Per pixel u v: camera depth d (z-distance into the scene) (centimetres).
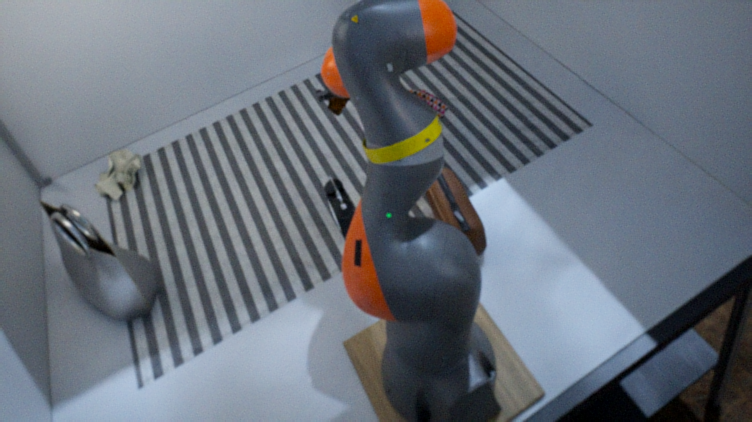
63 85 185.4
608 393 180.1
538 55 204.9
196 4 193.6
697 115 152.8
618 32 167.6
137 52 191.6
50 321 156.3
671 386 178.7
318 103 204.6
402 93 104.3
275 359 138.6
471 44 215.4
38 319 152.3
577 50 188.6
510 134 179.4
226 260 161.7
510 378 125.8
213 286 156.2
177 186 185.7
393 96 103.1
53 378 144.1
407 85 204.1
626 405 176.8
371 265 104.1
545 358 128.9
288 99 208.8
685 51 147.9
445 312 103.2
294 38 216.5
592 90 187.9
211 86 209.6
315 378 133.7
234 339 144.0
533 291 140.8
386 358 125.6
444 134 183.9
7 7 168.3
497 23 222.5
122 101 196.7
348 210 151.7
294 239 163.3
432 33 103.9
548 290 140.4
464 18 228.4
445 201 150.8
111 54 188.0
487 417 119.7
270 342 142.0
